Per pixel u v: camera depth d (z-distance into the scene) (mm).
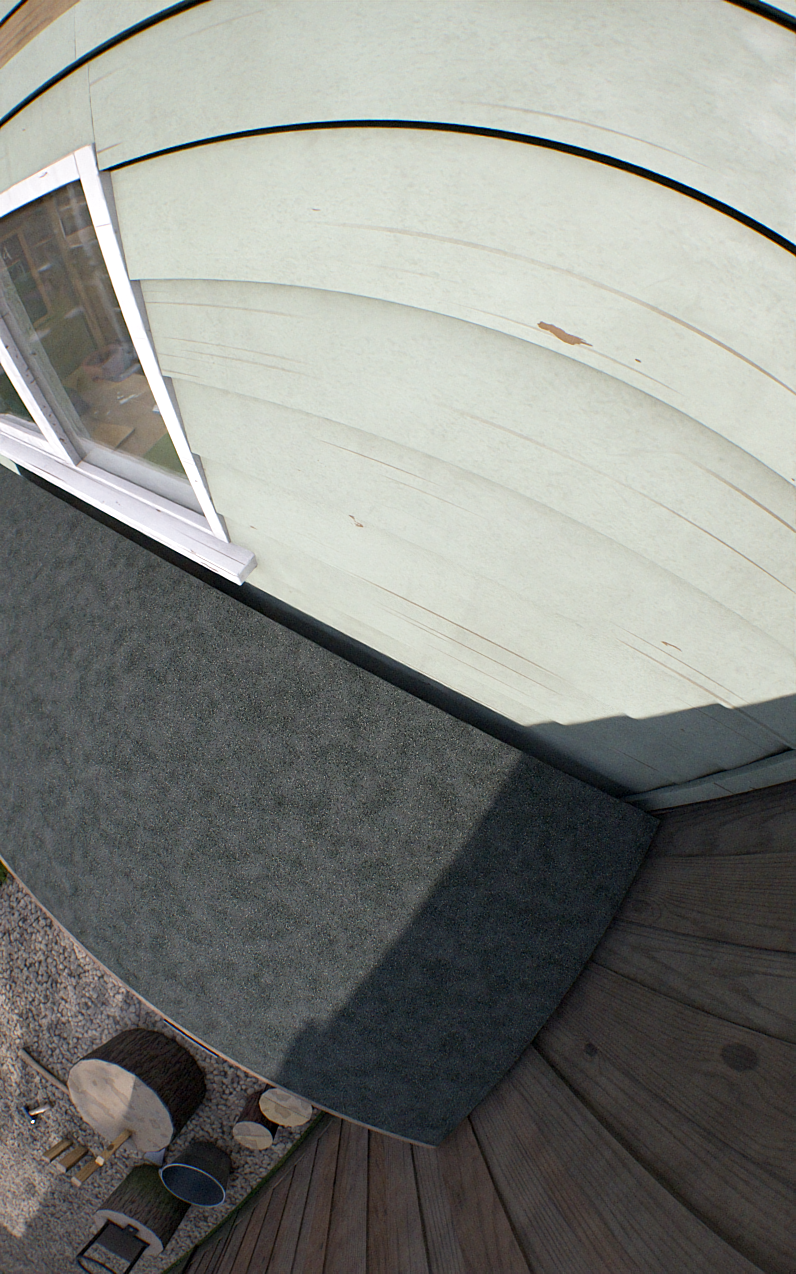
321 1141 882
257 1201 721
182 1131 946
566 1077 400
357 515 438
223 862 618
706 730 422
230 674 701
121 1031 1150
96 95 97
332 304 249
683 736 453
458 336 233
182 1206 633
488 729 782
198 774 659
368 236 189
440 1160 422
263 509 531
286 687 690
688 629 327
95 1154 765
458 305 206
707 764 484
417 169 143
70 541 806
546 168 119
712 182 81
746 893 351
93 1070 815
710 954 348
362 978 556
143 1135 712
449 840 612
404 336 249
